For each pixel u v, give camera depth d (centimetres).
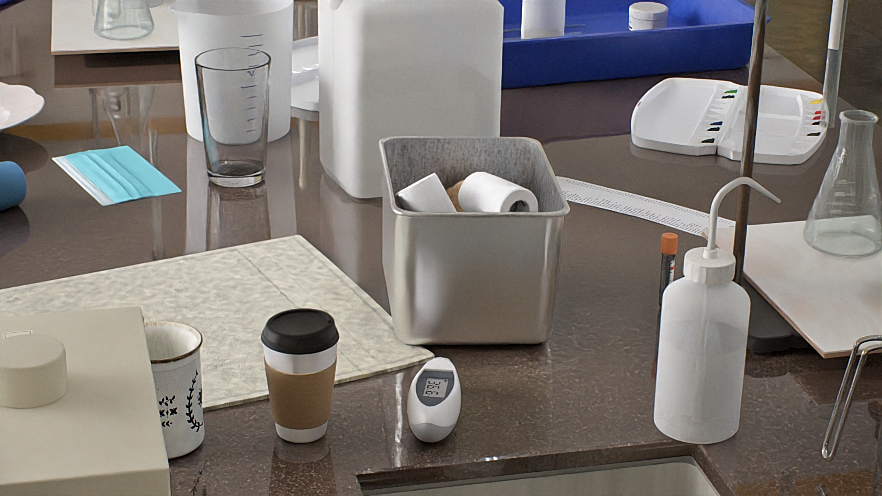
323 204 200.8
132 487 103.6
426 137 179.7
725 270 146.7
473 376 162.3
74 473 102.7
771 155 215.1
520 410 156.4
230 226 194.3
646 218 198.3
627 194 205.2
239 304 174.8
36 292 176.5
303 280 180.3
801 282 176.1
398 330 166.0
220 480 144.5
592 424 154.3
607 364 165.0
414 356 164.9
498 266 163.3
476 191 165.3
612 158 216.5
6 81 240.1
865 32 592.1
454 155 180.6
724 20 260.4
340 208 199.8
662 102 236.2
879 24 601.5
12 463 103.7
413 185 163.4
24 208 198.0
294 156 215.1
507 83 240.1
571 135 224.0
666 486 154.4
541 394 159.3
